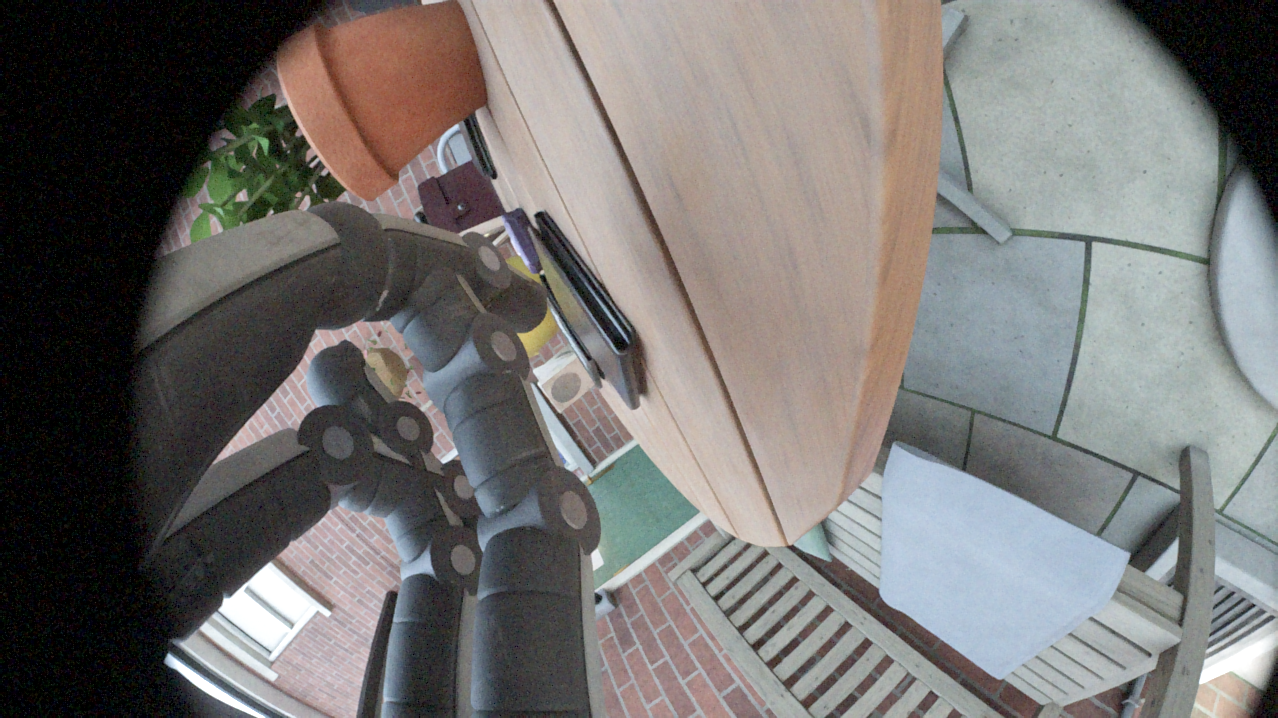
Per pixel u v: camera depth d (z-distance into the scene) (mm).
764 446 98
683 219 58
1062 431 492
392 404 53
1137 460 339
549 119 68
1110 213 209
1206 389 168
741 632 936
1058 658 301
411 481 52
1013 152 282
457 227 268
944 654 645
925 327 687
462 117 100
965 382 673
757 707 731
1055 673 314
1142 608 164
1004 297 473
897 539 530
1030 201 316
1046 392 491
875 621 733
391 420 51
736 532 252
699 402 124
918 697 547
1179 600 135
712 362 97
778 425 82
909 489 448
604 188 74
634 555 1362
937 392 768
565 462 2054
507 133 110
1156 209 137
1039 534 293
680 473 302
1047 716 342
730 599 980
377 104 50
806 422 70
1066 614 266
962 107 289
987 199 380
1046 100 175
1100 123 133
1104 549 217
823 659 725
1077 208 253
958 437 782
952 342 645
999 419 638
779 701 682
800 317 51
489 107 106
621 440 2127
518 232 192
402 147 82
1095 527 479
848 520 711
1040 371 483
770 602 986
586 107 52
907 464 444
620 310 137
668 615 1072
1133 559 387
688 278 72
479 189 266
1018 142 263
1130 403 323
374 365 909
